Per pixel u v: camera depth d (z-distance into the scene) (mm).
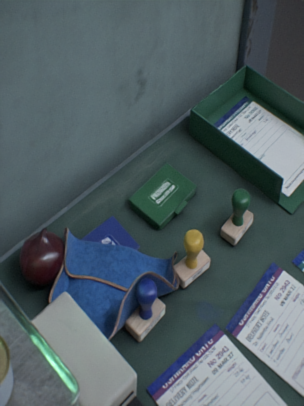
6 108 892
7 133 914
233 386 862
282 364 887
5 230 1003
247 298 958
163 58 1139
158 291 934
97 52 992
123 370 785
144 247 1018
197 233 942
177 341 907
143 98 1144
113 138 1125
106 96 1057
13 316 801
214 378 869
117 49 1027
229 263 1004
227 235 1020
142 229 1043
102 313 929
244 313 940
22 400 728
